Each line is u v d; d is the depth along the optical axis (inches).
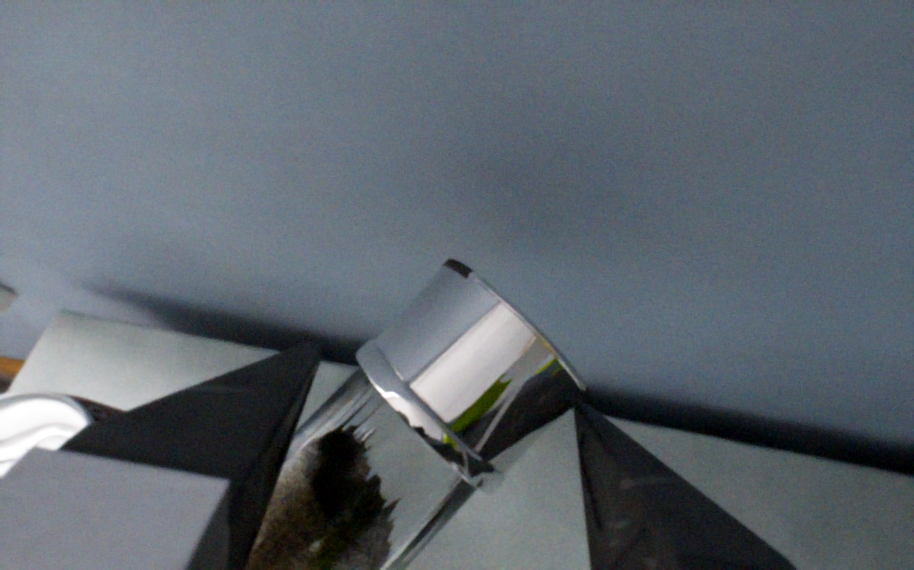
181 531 2.02
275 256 8.40
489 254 6.93
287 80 4.56
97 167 6.70
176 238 8.47
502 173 5.23
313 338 12.94
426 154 5.17
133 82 4.98
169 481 2.18
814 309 6.67
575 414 5.15
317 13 3.84
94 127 5.84
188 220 7.72
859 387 9.01
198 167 6.23
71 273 11.54
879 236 5.05
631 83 3.90
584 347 9.74
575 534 10.15
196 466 2.69
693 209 5.20
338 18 3.85
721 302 6.98
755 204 4.95
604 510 4.17
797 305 6.66
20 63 5.03
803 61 3.47
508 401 3.98
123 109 5.42
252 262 8.84
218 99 4.98
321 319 11.25
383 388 3.97
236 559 2.94
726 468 10.97
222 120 5.27
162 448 2.75
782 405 10.84
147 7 4.09
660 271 6.50
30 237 9.78
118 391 10.76
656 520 3.47
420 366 4.02
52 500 1.98
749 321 7.36
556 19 3.52
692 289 6.79
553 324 8.92
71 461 2.13
